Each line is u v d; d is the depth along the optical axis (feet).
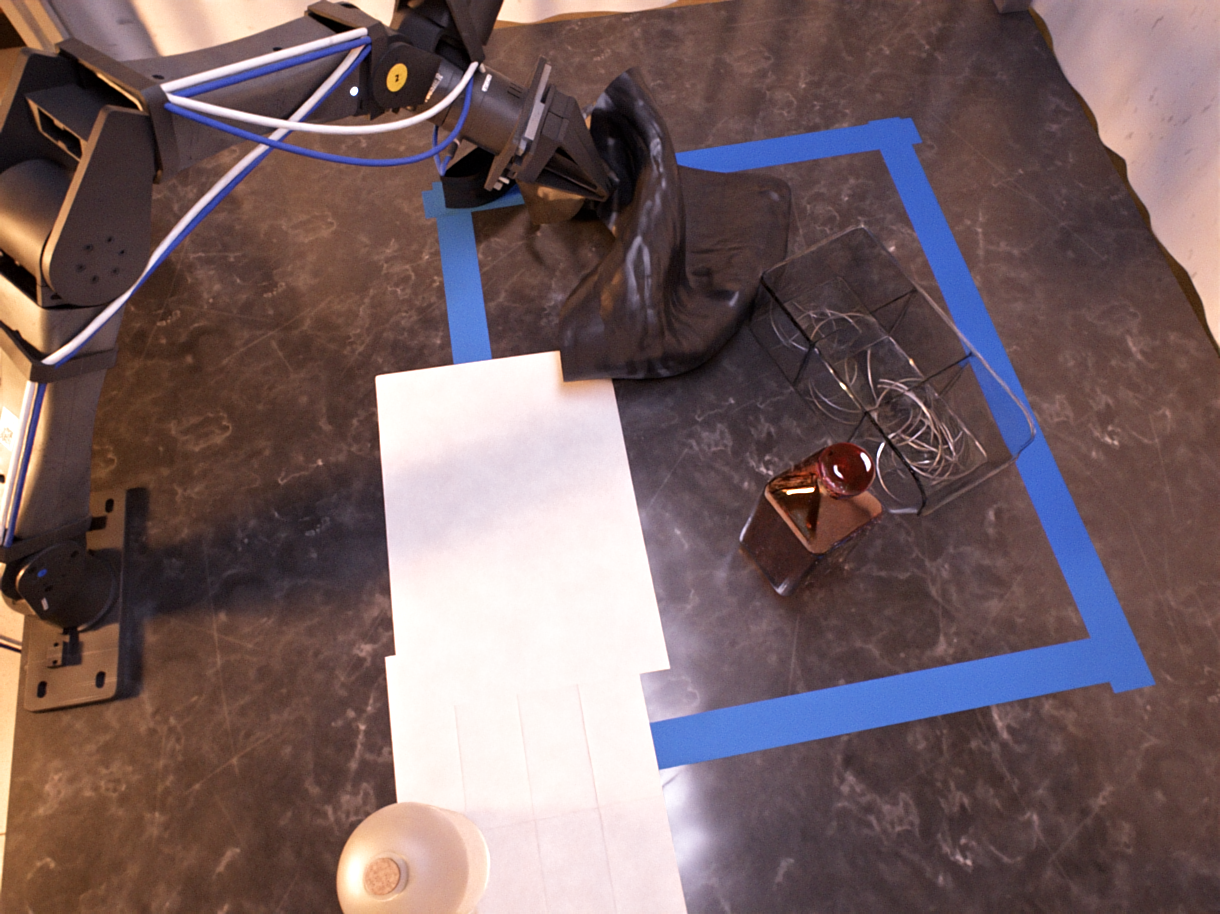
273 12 3.224
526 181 2.566
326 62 1.938
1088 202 3.112
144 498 2.614
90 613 2.384
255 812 2.259
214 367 2.801
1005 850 2.239
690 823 2.258
